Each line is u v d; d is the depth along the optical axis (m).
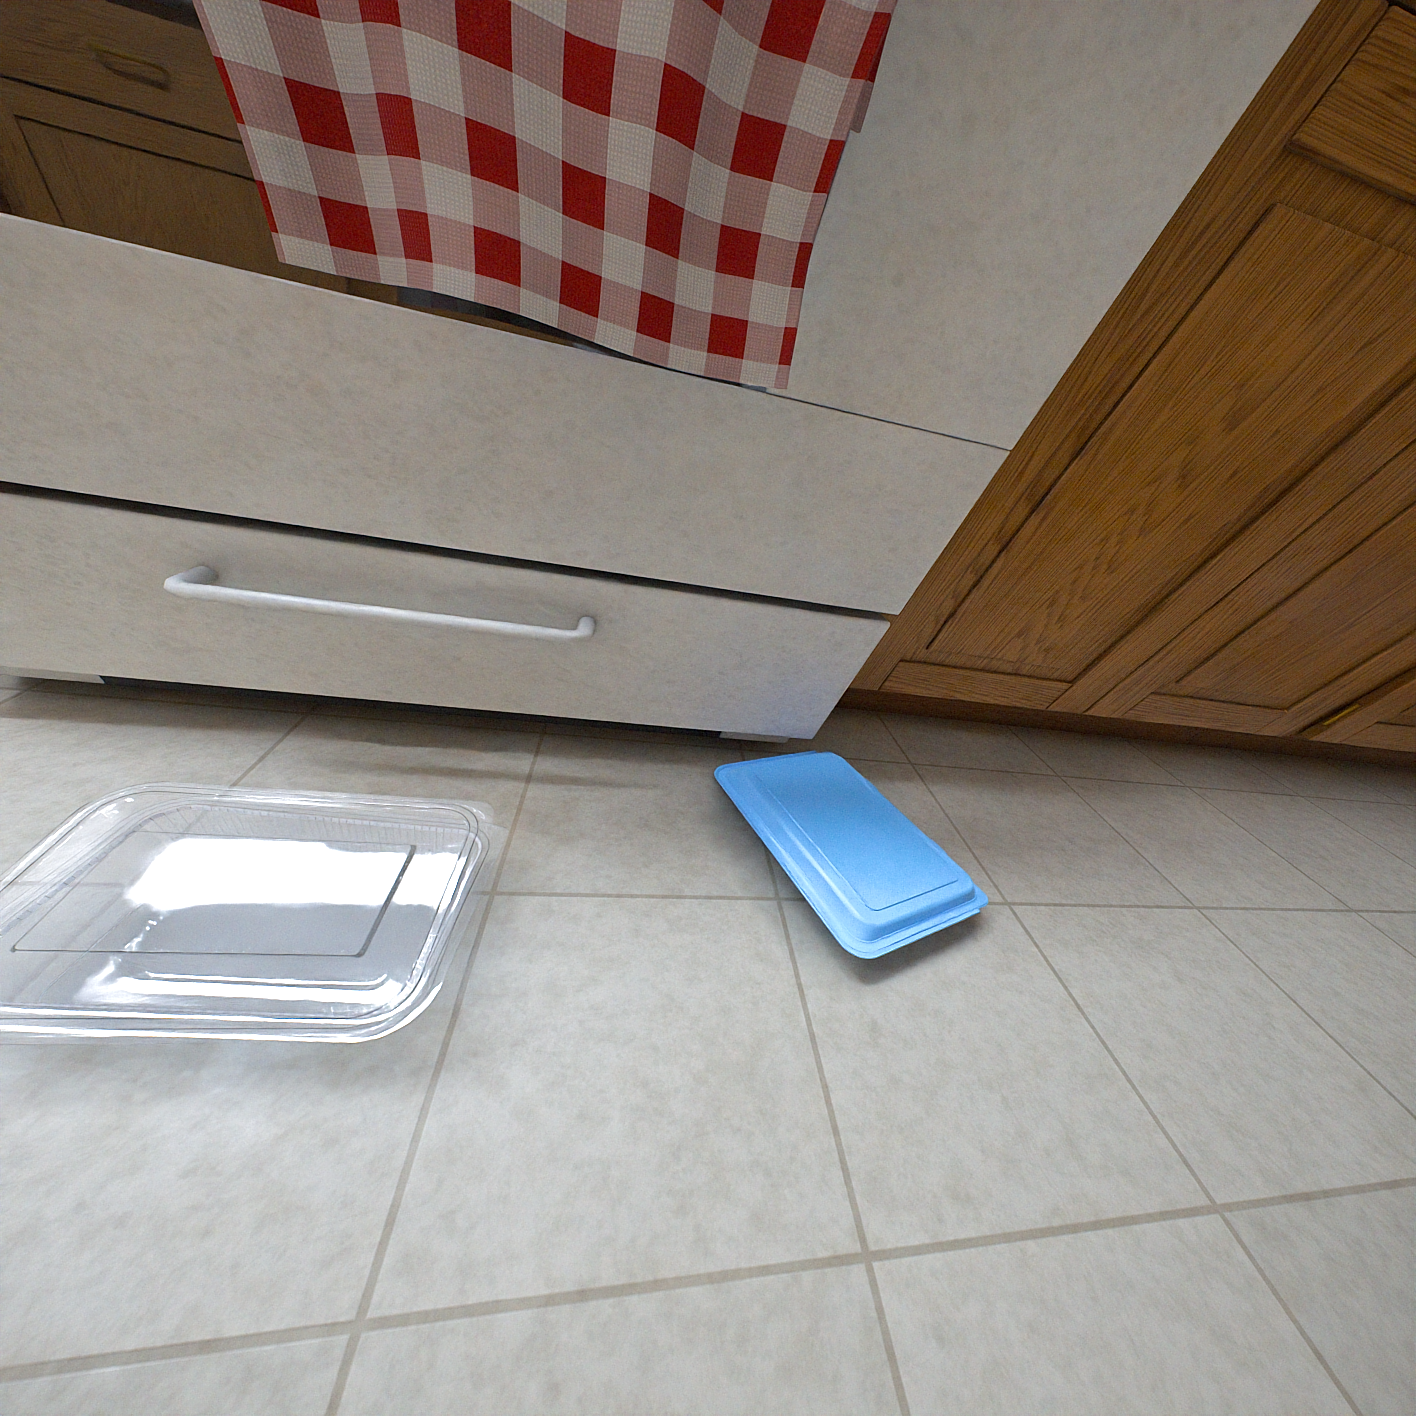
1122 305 0.338
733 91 0.178
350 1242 0.226
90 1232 0.214
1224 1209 0.301
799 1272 0.245
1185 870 0.576
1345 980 0.479
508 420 0.296
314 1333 0.204
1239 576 0.513
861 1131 0.299
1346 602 0.551
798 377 0.290
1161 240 0.314
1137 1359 0.242
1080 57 0.211
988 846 0.544
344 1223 0.230
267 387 0.276
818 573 0.387
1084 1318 0.251
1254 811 0.725
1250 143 0.286
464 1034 0.302
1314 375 0.380
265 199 0.188
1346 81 0.271
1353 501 0.458
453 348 0.269
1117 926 0.481
